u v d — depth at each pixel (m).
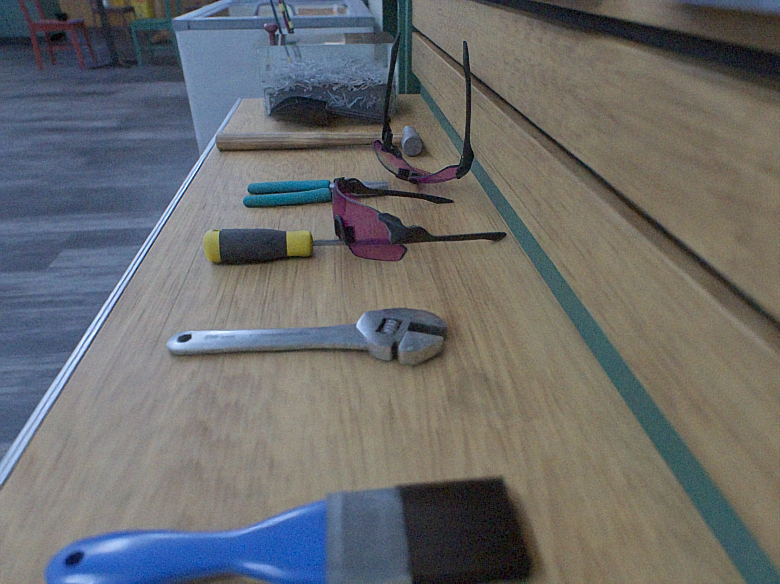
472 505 0.270
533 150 0.444
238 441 0.327
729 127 0.219
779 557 0.206
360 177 0.718
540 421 0.339
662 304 0.273
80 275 2.034
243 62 1.654
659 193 0.270
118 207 2.591
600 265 0.338
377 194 0.666
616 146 0.310
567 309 0.438
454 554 0.249
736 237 0.219
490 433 0.331
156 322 0.435
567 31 0.367
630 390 0.345
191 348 0.394
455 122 0.735
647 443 0.323
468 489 0.280
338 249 0.541
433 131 0.906
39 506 0.289
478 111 0.611
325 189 0.640
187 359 0.394
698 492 0.282
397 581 0.239
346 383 0.371
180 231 0.580
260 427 0.336
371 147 0.832
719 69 0.233
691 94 0.242
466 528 0.260
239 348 0.395
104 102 4.508
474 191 0.672
